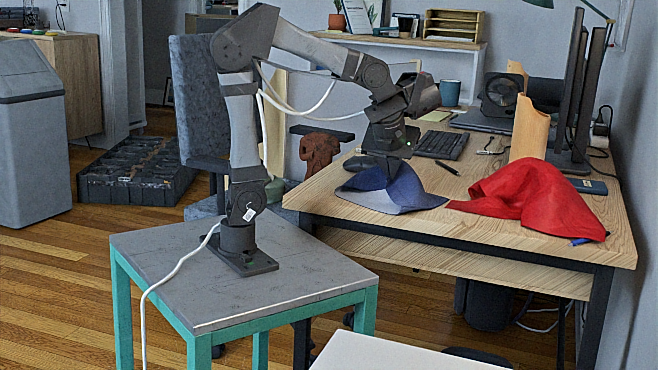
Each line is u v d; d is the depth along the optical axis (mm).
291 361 2039
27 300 2326
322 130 2283
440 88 2429
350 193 1347
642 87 1672
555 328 2336
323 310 1067
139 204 3350
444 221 1216
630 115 1835
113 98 4293
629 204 1569
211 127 2039
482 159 1695
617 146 2049
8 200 2895
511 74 2205
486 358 1610
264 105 2478
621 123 2038
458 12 3334
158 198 3346
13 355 1989
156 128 5104
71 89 4013
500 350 2170
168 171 3466
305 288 1060
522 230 1192
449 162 1646
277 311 1007
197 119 1976
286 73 2365
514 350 2175
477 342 2212
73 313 2254
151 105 5995
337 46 1080
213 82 2030
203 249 1192
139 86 4754
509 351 2167
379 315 2359
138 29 4633
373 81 1107
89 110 4197
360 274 1124
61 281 2483
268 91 2448
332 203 1283
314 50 1069
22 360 1966
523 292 2608
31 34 3857
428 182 1462
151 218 3186
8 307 2270
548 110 2519
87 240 2880
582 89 1629
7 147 2814
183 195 3553
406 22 3252
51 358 1984
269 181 1156
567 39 3233
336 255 1198
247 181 1107
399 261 1317
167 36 5867
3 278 2482
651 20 1704
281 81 2389
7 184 2870
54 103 2998
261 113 1073
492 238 1182
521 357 2135
